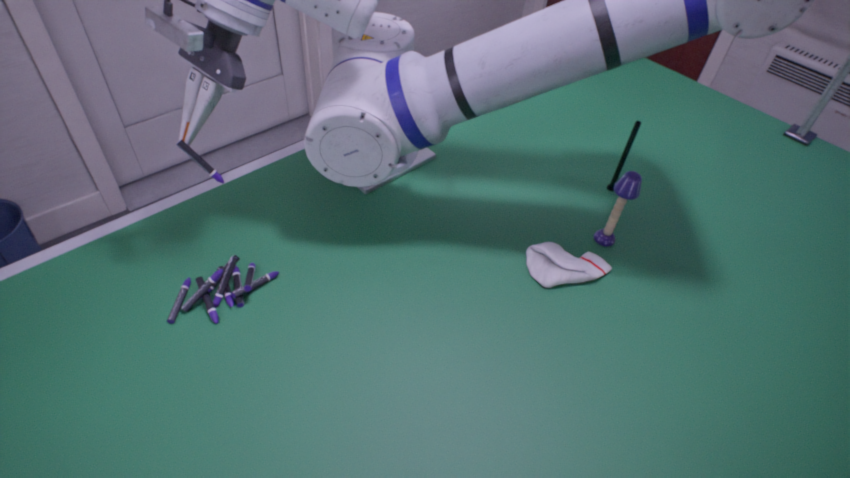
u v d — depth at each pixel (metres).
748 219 1.133
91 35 1.773
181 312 0.892
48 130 1.736
